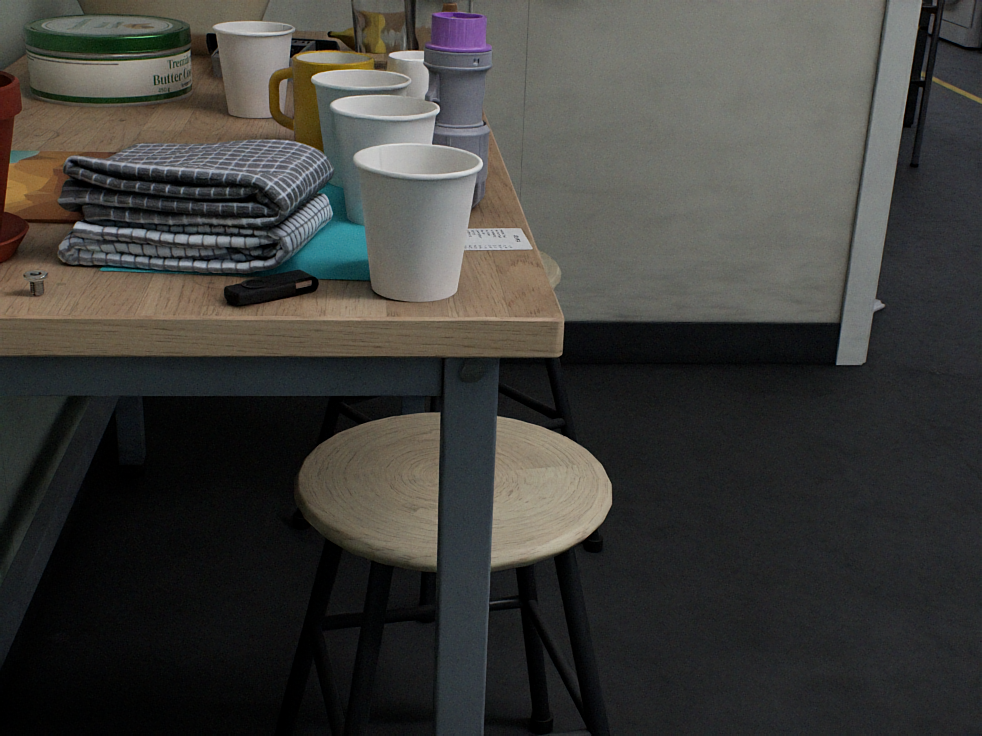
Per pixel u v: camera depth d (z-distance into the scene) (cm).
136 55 147.7
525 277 98.2
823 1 257.8
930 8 452.0
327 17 250.9
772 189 271.6
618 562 206.2
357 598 193.8
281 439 242.3
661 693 175.2
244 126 142.2
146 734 163.5
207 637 183.2
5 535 172.9
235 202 94.2
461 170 94.4
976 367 288.9
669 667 180.8
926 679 180.4
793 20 258.8
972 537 217.9
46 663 176.2
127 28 152.3
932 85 622.8
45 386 94.0
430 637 185.3
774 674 180.2
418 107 111.0
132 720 165.9
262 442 240.9
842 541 215.0
